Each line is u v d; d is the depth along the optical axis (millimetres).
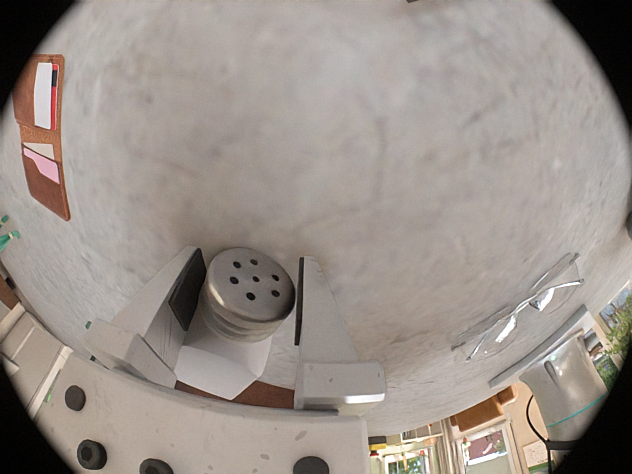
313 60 61
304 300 76
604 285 133
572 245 98
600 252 100
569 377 140
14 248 137
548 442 114
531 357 206
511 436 1481
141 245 110
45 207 95
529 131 64
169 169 85
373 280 117
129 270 124
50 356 463
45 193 84
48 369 418
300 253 108
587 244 96
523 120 62
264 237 103
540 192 80
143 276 126
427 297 124
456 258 107
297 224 99
